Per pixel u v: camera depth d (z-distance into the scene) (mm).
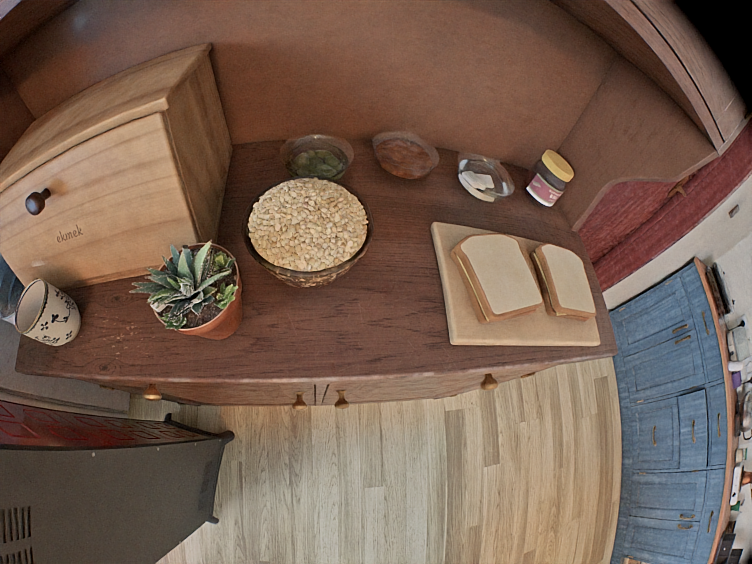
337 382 302
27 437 245
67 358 298
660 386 703
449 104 320
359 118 370
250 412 1109
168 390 569
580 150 278
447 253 319
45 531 207
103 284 332
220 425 1092
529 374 524
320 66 280
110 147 176
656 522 458
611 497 857
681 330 558
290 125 384
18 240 219
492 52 207
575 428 1027
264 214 256
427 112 343
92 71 202
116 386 523
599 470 930
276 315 312
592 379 1103
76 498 287
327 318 310
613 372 1106
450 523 941
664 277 682
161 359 298
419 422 1086
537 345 291
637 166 166
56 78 179
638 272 713
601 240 791
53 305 247
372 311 312
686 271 486
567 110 246
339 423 1093
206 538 937
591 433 1007
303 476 1029
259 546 933
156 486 546
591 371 1118
